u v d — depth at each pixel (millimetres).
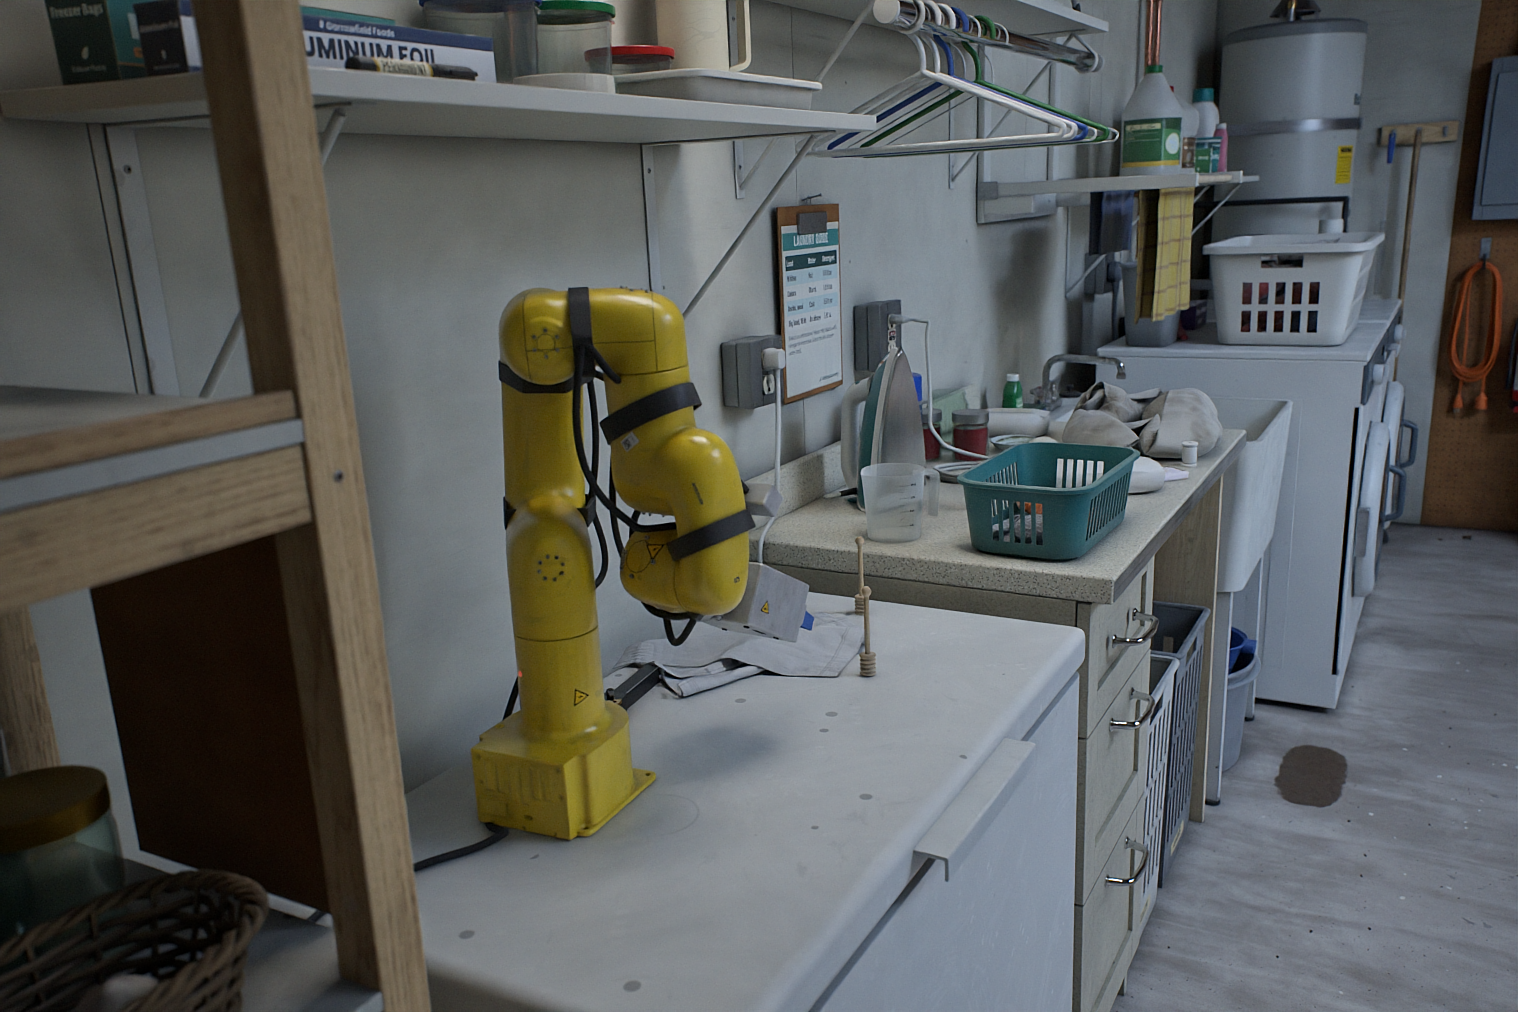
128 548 596
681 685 1423
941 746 1277
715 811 1161
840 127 1495
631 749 1301
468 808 1189
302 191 662
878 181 2313
